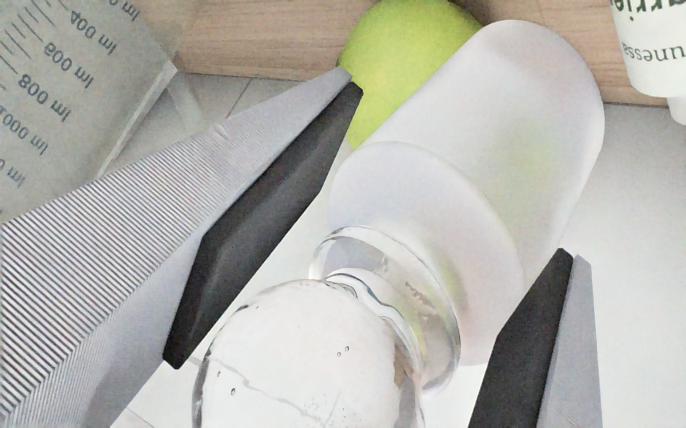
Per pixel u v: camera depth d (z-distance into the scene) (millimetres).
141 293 52
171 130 475
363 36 284
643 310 239
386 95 273
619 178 272
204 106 470
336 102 80
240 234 62
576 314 73
